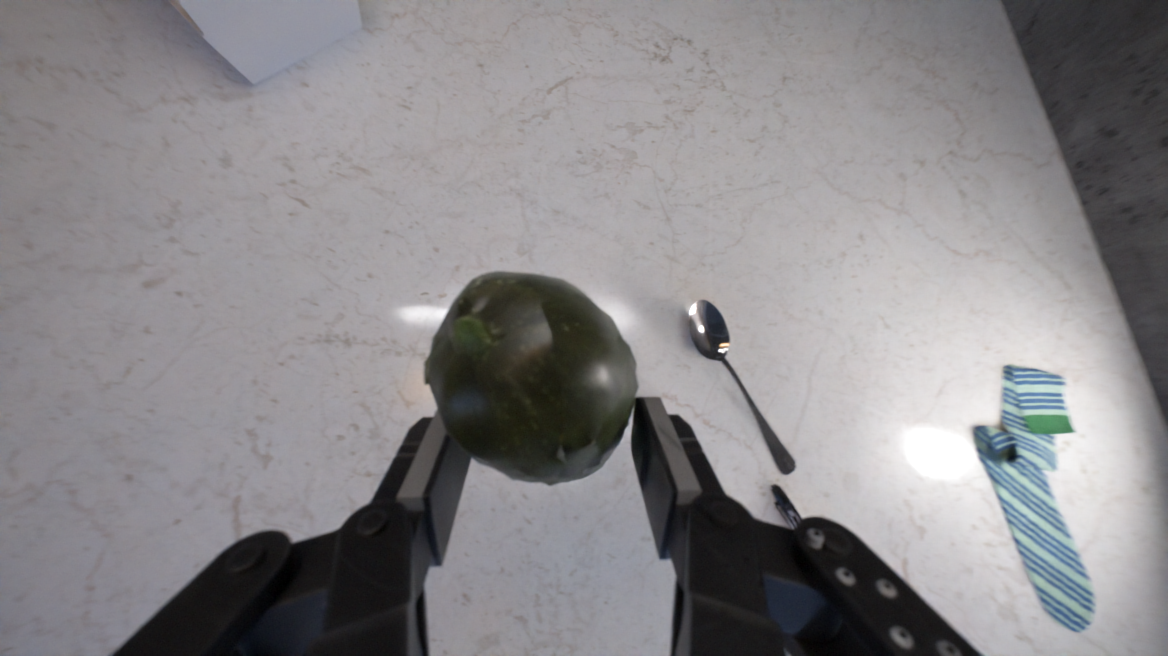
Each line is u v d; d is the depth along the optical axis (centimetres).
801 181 48.6
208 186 39.8
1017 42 60.6
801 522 7.2
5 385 33.2
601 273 42.2
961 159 52.7
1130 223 48.5
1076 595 38.8
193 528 32.1
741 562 6.5
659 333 41.2
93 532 31.2
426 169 43.1
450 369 7.1
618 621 33.8
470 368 6.8
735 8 55.3
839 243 46.8
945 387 43.4
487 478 35.6
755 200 47.1
